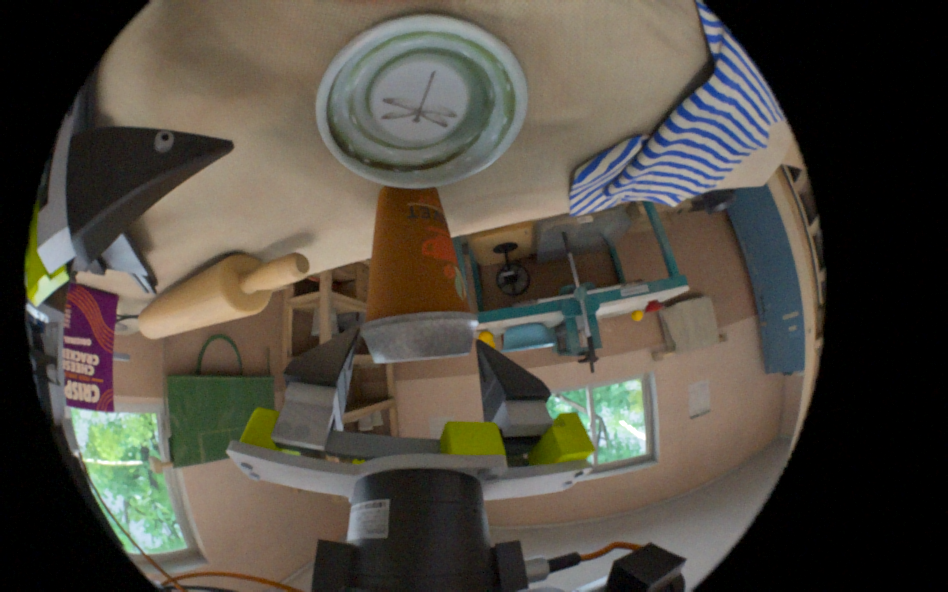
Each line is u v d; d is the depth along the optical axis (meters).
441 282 0.147
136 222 0.152
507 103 0.102
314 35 0.075
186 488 0.753
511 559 0.063
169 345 0.912
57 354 0.064
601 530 1.218
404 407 2.113
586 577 0.816
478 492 0.082
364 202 0.197
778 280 0.824
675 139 0.114
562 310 1.143
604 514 1.353
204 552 0.646
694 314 1.385
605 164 0.149
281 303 1.674
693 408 1.304
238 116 0.103
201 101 0.086
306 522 1.339
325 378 0.109
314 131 0.126
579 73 0.096
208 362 1.097
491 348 0.163
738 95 0.058
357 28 0.076
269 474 0.089
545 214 0.237
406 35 0.072
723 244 1.422
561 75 0.099
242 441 0.090
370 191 0.185
